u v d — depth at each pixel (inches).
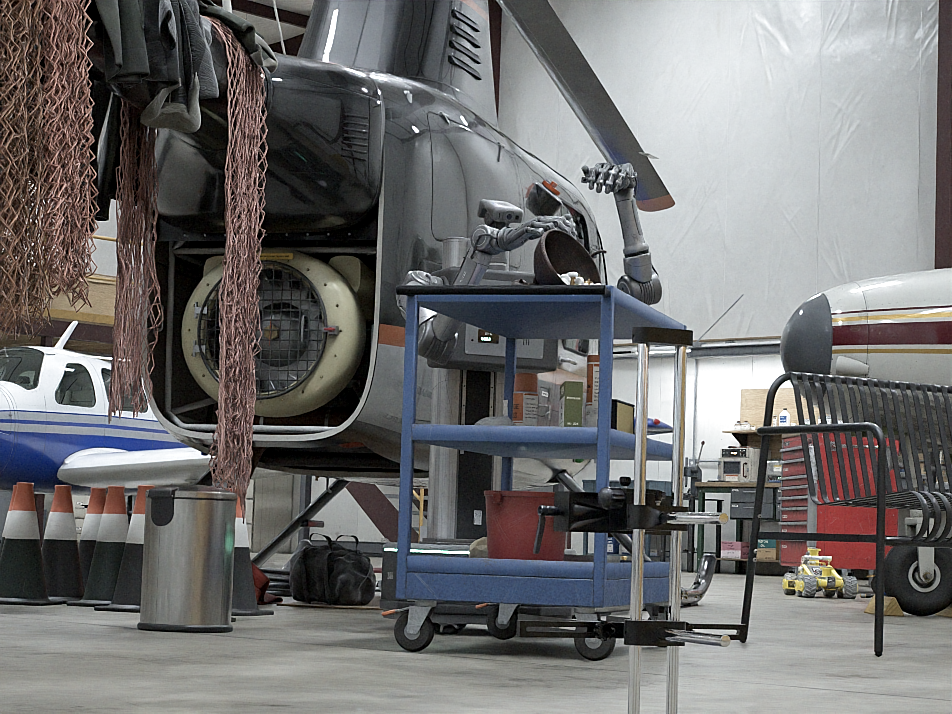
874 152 852.30
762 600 445.96
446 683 161.59
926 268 830.56
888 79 850.21
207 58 256.21
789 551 581.38
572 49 442.81
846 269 856.56
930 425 255.50
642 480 109.41
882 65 852.87
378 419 296.49
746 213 894.11
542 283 203.66
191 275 332.53
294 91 285.68
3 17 217.04
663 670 187.63
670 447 226.44
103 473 667.45
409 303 205.24
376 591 412.96
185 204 296.82
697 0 921.24
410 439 203.96
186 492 227.24
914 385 256.46
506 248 226.97
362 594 317.53
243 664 176.02
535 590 199.12
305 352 305.03
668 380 901.35
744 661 206.84
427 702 142.55
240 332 272.48
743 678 180.14
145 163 280.08
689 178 917.00
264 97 280.26
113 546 290.35
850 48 864.49
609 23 955.92
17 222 214.90
